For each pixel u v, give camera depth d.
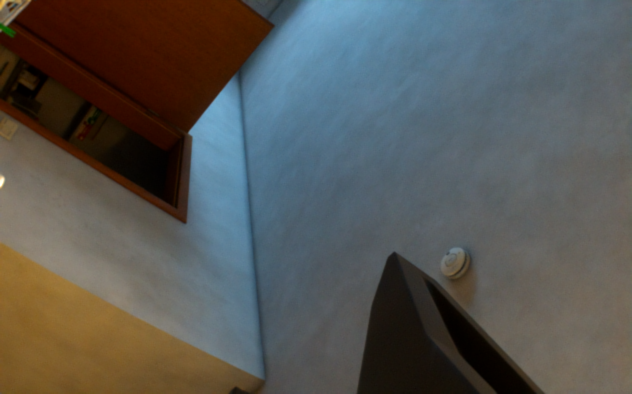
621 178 1.769
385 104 3.198
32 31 3.512
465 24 2.983
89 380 2.590
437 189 2.479
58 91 4.443
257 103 4.863
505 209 2.111
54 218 2.516
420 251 2.360
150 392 2.669
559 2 2.461
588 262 1.716
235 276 3.194
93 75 3.672
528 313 1.797
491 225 2.126
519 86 2.397
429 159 2.632
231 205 3.742
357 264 2.643
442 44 3.059
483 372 0.086
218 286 3.020
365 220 2.775
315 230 3.081
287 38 5.176
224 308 2.918
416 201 2.549
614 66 2.022
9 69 3.835
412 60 3.220
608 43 2.102
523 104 2.322
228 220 3.580
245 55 3.738
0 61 3.797
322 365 2.456
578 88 2.118
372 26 3.881
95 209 2.769
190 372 2.635
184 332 2.585
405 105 3.031
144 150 4.789
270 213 3.597
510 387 0.081
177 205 3.282
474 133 2.476
